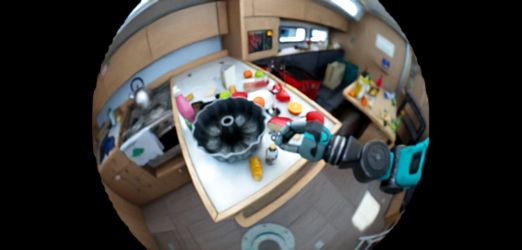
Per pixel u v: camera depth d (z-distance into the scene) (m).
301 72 0.817
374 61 1.344
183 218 0.863
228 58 1.060
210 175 0.386
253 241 0.705
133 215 0.472
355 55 1.685
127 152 0.458
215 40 1.015
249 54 0.963
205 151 0.341
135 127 0.566
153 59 0.622
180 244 0.614
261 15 0.735
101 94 0.278
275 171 0.401
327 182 1.161
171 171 0.877
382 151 0.132
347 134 1.579
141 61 0.547
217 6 0.650
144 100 0.620
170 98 0.736
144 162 0.608
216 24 0.773
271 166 0.413
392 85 1.222
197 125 0.429
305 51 1.329
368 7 0.548
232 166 0.412
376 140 0.148
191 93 0.644
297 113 0.543
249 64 0.899
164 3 0.289
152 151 0.615
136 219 0.477
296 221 0.915
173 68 0.926
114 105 0.570
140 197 0.716
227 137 0.432
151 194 0.831
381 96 1.079
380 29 0.832
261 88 0.694
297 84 0.791
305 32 1.581
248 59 0.992
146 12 0.228
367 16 0.886
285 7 0.761
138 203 0.716
